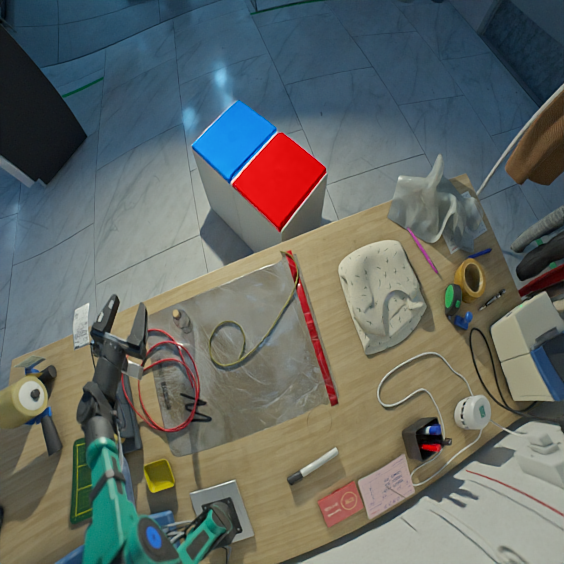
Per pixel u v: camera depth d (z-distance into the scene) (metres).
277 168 1.321
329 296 0.859
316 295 0.861
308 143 1.967
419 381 0.779
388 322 0.829
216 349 0.815
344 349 0.813
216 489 0.687
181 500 0.680
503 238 1.752
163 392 0.775
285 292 0.864
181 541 0.642
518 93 2.229
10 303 1.632
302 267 0.886
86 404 0.446
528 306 0.695
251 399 0.775
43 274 1.699
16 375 0.774
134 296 1.651
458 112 2.112
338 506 0.668
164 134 2.028
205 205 1.827
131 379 0.783
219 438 0.741
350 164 1.910
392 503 0.662
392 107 2.088
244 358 0.809
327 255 0.897
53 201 1.894
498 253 0.896
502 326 0.743
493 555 0.411
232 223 1.679
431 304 0.847
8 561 0.639
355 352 0.810
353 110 2.065
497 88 2.245
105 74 2.354
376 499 0.668
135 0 2.785
